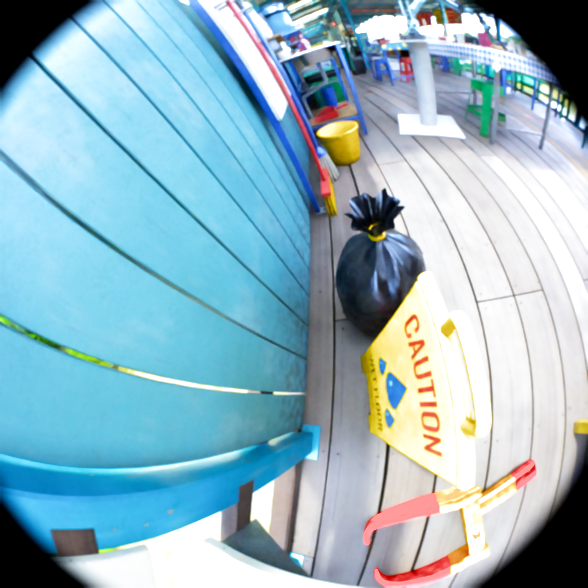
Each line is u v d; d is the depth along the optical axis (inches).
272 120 24.18
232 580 3.44
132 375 7.31
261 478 11.94
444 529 8.40
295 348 25.27
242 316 16.11
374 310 17.66
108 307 6.74
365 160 43.68
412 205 31.91
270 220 23.13
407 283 15.90
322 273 34.64
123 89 5.56
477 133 29.97
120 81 5.11
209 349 12.31
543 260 14.53
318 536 15.26
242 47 14.03
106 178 6.35
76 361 4.96
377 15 106.21
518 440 9.18
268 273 21.12
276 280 22.67
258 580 3.33
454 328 5.94
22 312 3.07
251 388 15.72
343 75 132.99
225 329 14.03
